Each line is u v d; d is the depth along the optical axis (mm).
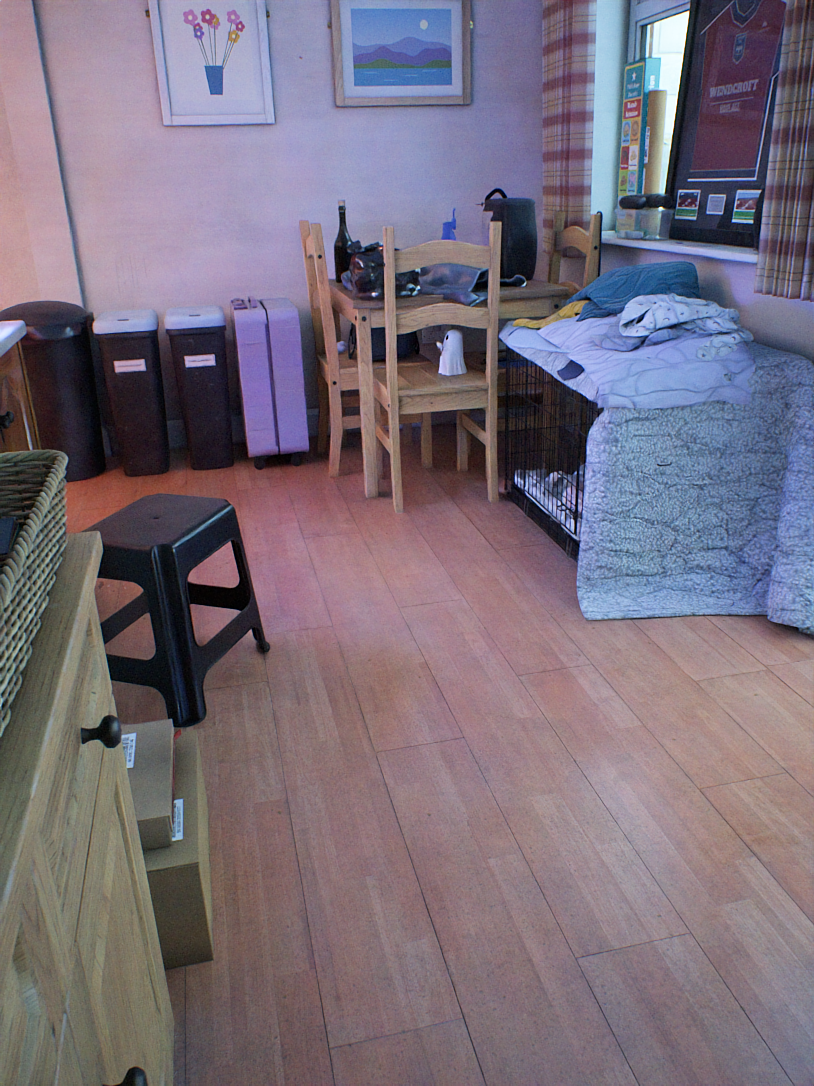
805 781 1770
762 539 2512
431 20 3751
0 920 449
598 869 1564
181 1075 1226
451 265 3226
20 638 658
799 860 1569
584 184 3650
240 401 3991
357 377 3563
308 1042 1267
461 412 3612
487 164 4031
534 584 2663
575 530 2773
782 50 2275
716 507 2523
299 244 3975
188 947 1386
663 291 2800
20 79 3475
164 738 1527
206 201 3823
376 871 1577
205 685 2183
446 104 3879
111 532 1993
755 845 1607
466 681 2162
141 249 3835
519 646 2315
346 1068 1228
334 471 3682
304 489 3557
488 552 2901
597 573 2525
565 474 3384
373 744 1932
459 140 3966
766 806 1705
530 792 1765
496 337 3127
